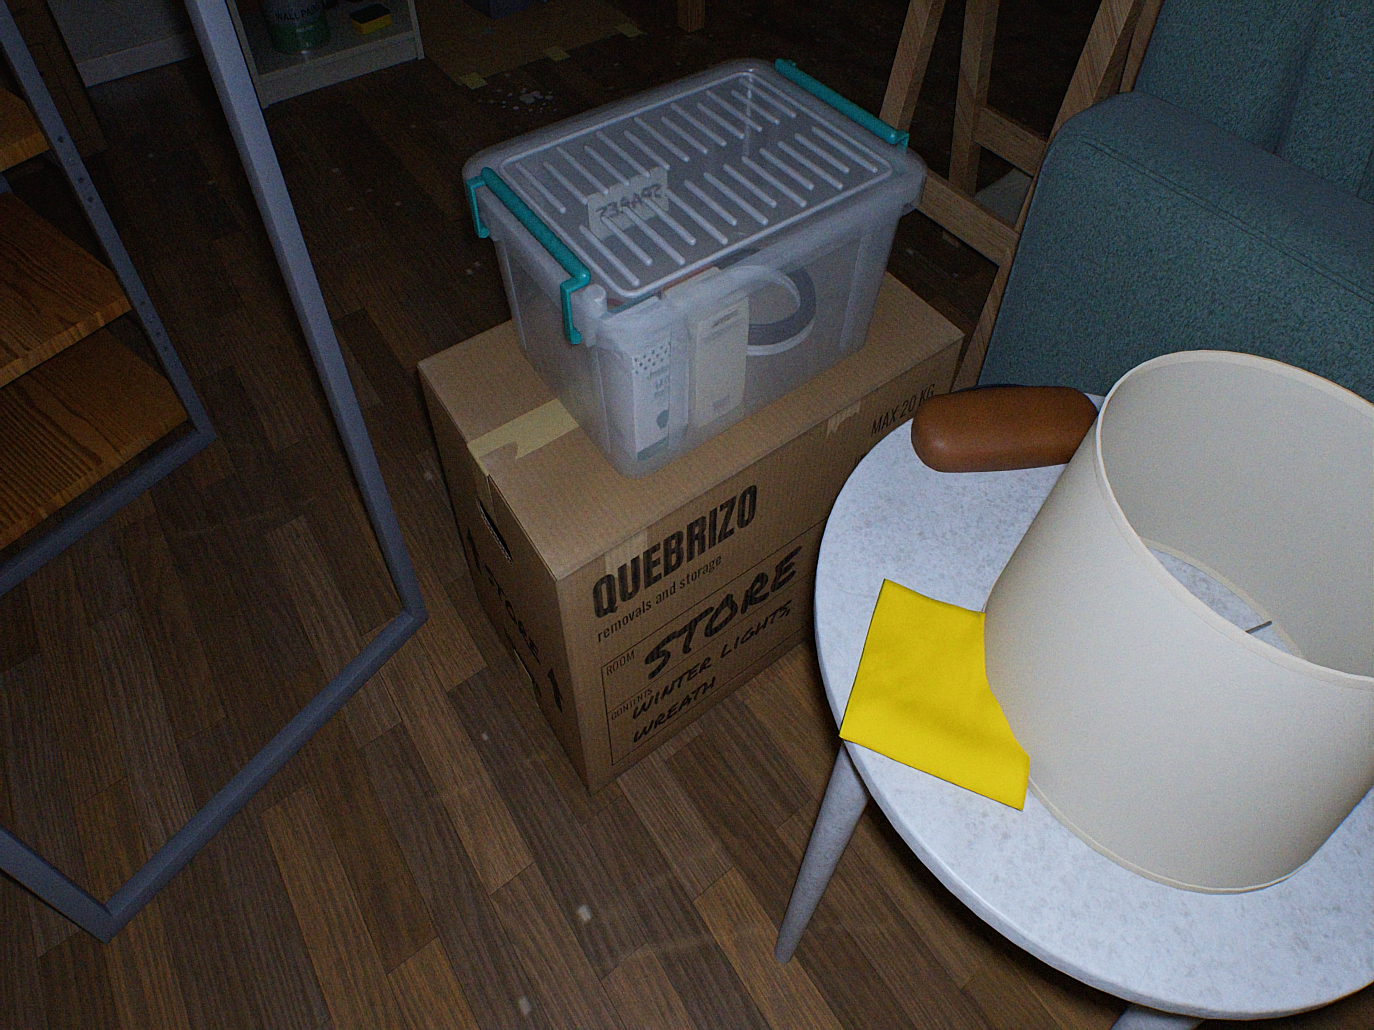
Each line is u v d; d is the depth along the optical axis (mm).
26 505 1226
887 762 525
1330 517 518
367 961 925
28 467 1271
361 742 1082
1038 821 503
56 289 1218
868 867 995
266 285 1662
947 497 657
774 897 973
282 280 1672
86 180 1089
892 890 979
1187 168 775
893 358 940
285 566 1248
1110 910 472
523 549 817
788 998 910
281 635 1176
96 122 1932
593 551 772
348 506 1319
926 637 572
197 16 642
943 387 1010
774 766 1070
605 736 974
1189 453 556
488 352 938
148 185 1884
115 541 1272
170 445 1357
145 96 2144
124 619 1188
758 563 968
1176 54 847
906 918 961
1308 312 711
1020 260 949
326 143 2002
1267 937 464
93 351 1435
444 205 1840
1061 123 1197
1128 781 453
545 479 823
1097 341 890
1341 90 762
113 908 927
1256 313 744
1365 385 694
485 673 1145
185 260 1711
